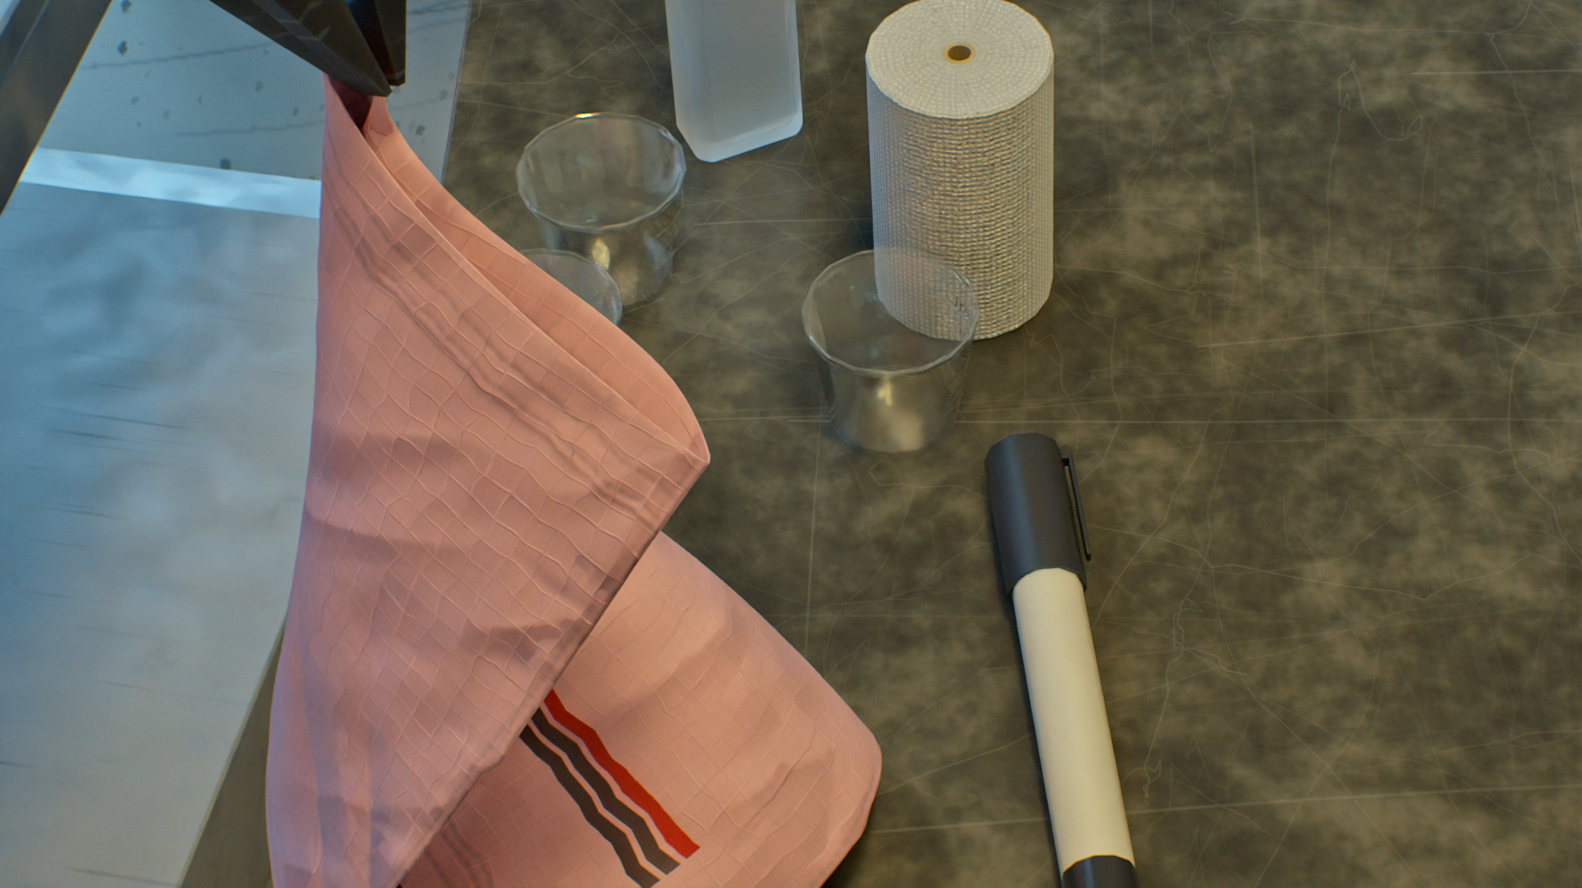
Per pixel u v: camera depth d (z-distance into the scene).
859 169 0.962
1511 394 0.900
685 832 0.780
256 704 1.692
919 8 0.890
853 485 0.889
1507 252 0.932
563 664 0.702
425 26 2.379
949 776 0.829
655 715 0.775
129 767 1.665
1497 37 0.987
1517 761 0.825
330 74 0.657
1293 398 0.902
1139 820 0.818
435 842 0.801
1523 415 0.895
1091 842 0.795
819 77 0.987
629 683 0.774
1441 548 0.868
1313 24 0.993
